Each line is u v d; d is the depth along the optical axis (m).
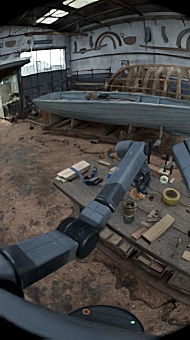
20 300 0.091
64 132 3.814
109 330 0.077
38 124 5.013
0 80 6.786
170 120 2.674
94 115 3.144
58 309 0.931
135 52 6.911
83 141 3.566
